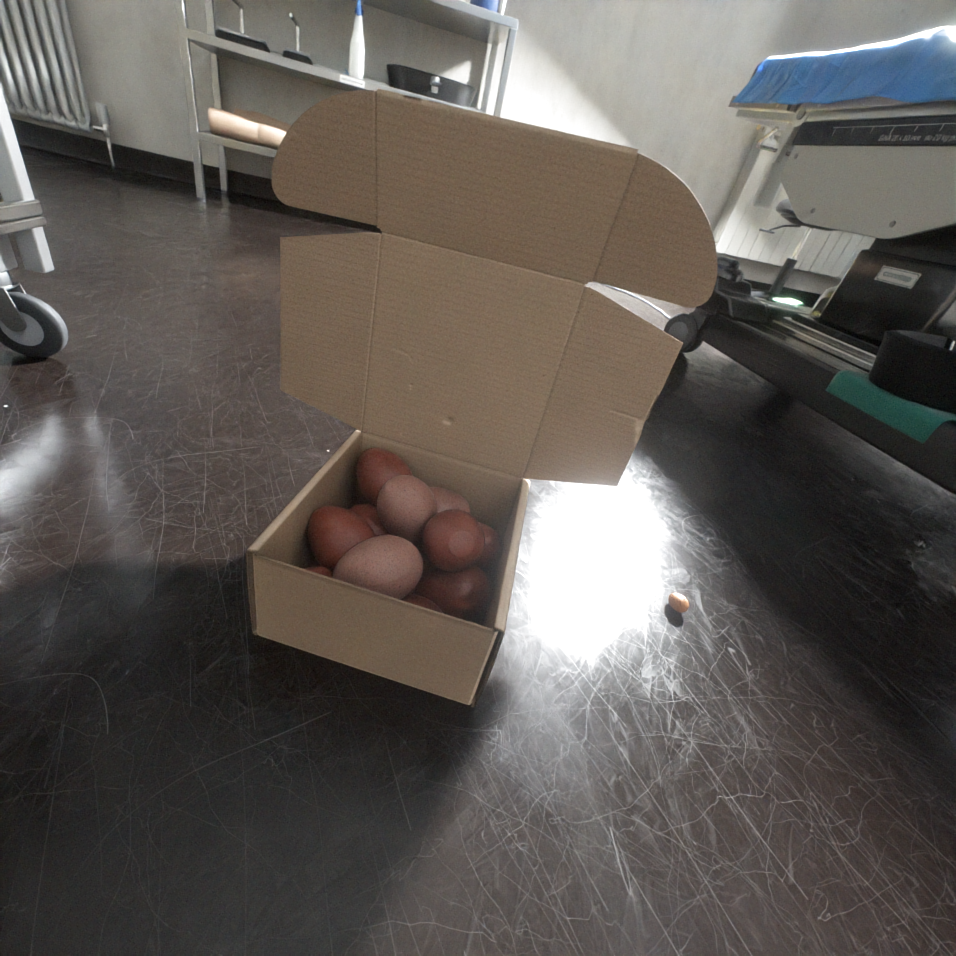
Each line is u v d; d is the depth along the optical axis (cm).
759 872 35.0
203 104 230.1
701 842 35.8
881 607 64.2
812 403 105.2
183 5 180.4
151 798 31.4
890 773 43.9
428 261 43.7
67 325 85.5
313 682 39.9
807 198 114.1
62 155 233.2
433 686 40.5
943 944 34.0
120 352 81.1
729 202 285.1
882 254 109.3
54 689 35.7
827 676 52.0
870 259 111.4
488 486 54.6
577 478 51.3
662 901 32.3
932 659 57.7
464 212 40.1
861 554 74.5
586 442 49.0
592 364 45.0
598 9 230.8
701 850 35.3
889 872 37.0
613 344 43.6
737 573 64.1
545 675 45.0
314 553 44.2
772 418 120.8
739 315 130.2
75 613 40.9
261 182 250.0
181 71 222.9
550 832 34.2
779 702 47.8
